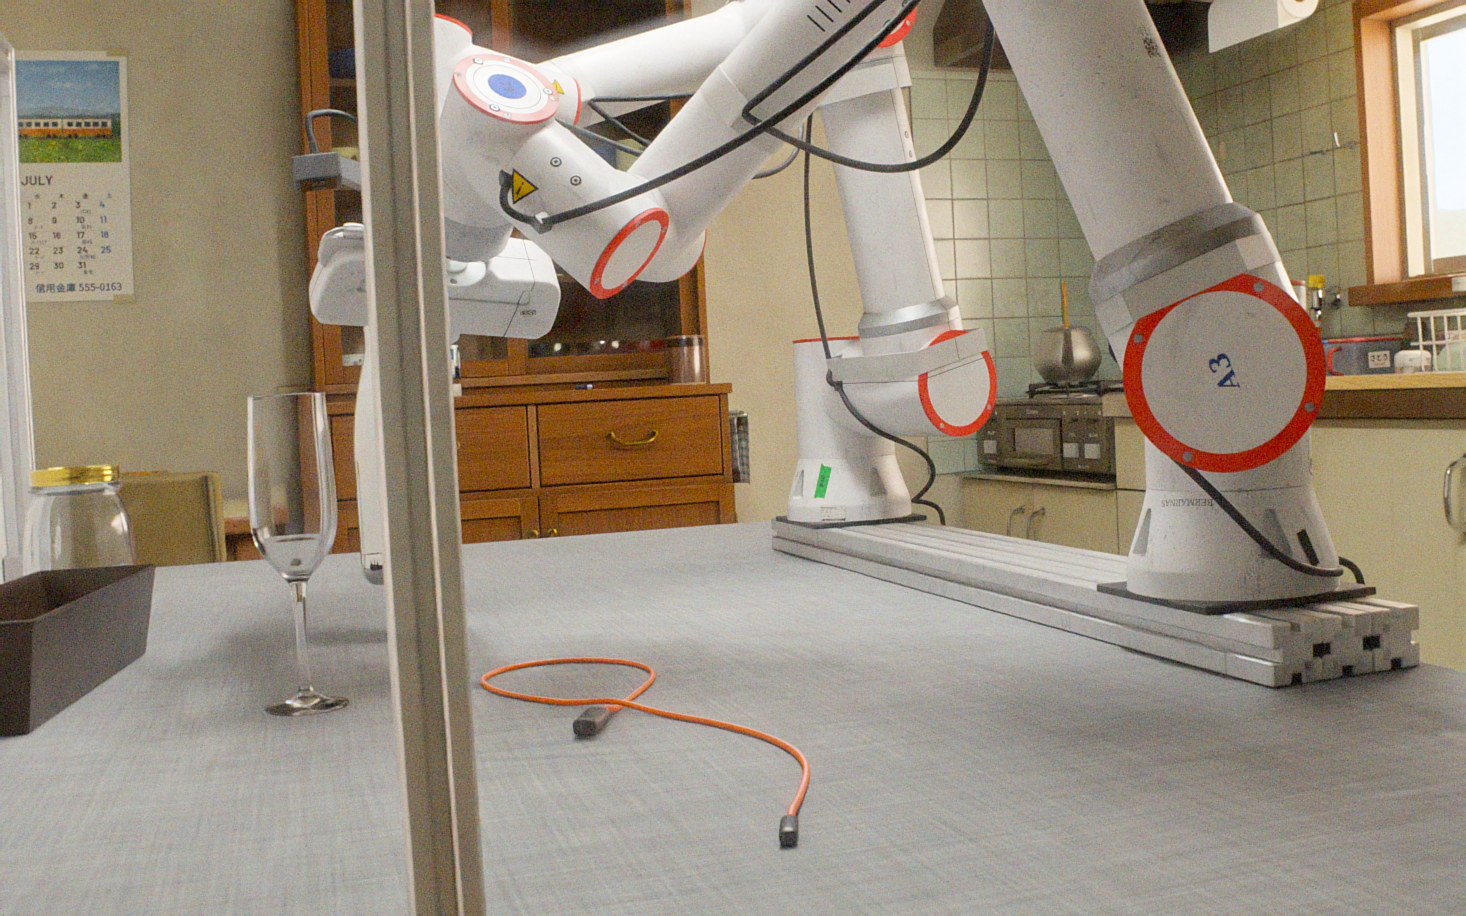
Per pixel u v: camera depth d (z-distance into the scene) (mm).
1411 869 565
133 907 597
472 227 1103
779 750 825
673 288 3607
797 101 909
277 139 3427
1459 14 3076
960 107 3986
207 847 681
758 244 3816
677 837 670
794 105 909
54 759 872
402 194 384
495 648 1219
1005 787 724
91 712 1014
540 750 852
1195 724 829
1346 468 2528
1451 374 2244
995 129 4022
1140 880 577
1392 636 933
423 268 382
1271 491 980
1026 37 892
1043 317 4082
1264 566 967
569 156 1044
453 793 387
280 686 1088
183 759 863
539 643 1234
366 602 1549
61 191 3273
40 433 3274
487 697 1015
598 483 3229
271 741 903
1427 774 695
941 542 1481
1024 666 1028
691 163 934
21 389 1927
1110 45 870
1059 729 837
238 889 618
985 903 563
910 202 1583
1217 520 982
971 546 1431
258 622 1433
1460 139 3116
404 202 384
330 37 3438
